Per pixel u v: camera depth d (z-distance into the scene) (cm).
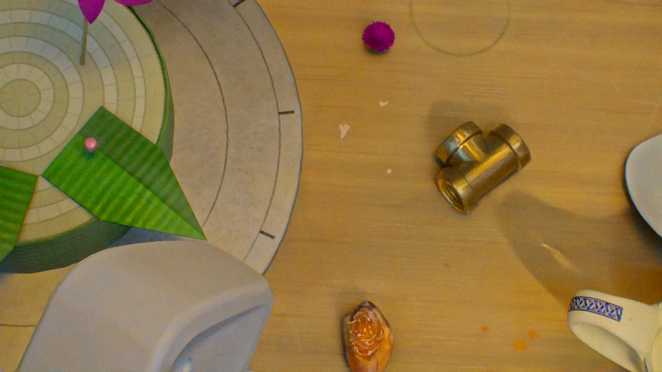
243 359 62.4
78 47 86.3
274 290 93.5
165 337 56.7
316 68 98.1
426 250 94.5
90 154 83.9
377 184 95.8
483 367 92.3
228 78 90.6
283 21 99.1
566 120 97.5
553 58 98.8
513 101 97.8
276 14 99.2
